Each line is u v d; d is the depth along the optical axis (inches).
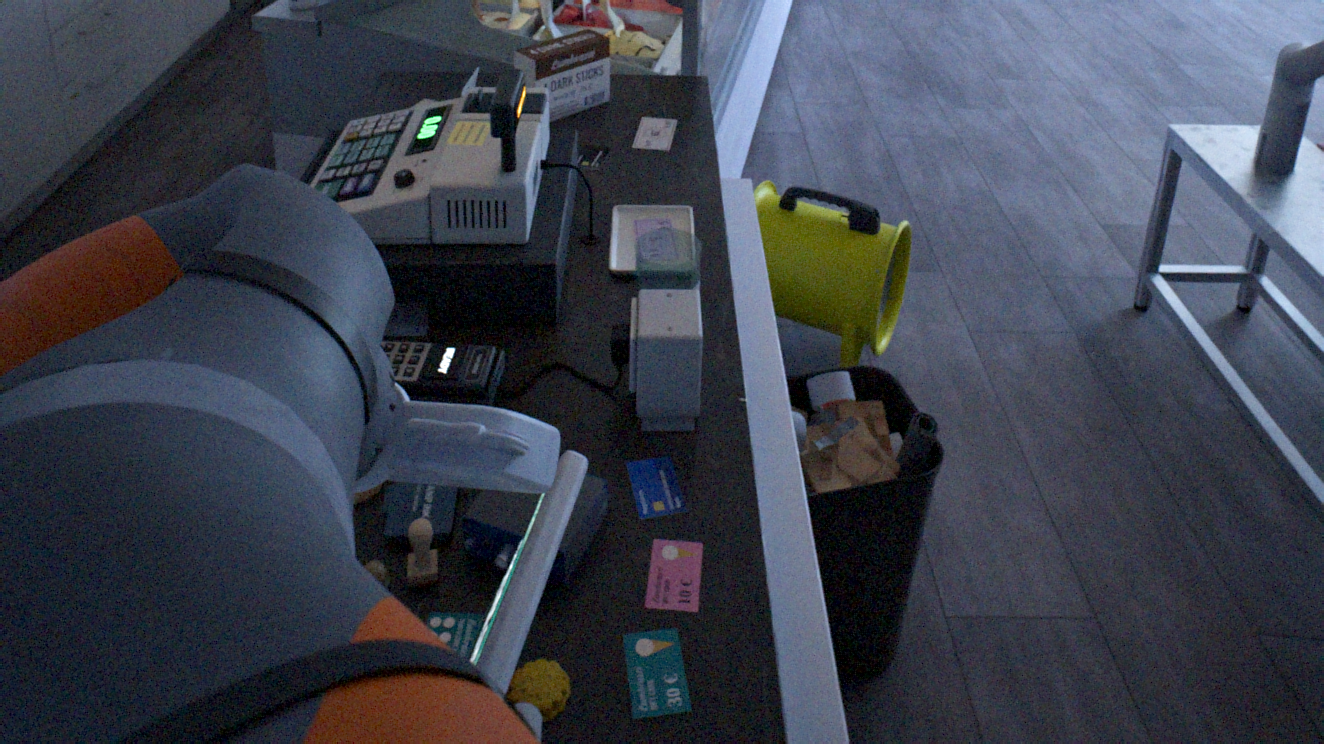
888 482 71.80
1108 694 79.36
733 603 43.45
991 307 123.10
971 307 122.95
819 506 71.18
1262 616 86.30
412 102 86.36
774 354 70.10
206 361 12.98
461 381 52.81
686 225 69.81
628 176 75.92
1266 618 86.17
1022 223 140.70
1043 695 78.96
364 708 7.11
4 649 8.49
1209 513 95.58
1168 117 173.19
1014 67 190.76
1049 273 130.03
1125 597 87.01
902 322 119.82
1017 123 169.12
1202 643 83.69
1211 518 95.06
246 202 17.60
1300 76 103.09
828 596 74.82
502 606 27.12
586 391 54.90
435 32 100.28
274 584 8.51
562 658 40.95
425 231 59.21
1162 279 120.09
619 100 87.86
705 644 41.69
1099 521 94.19
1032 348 116.39
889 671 80.11
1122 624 84.71
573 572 44.60
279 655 7.65
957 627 83.78
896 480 71.93
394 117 69.60
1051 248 135.29
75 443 10.44
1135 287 123.68
